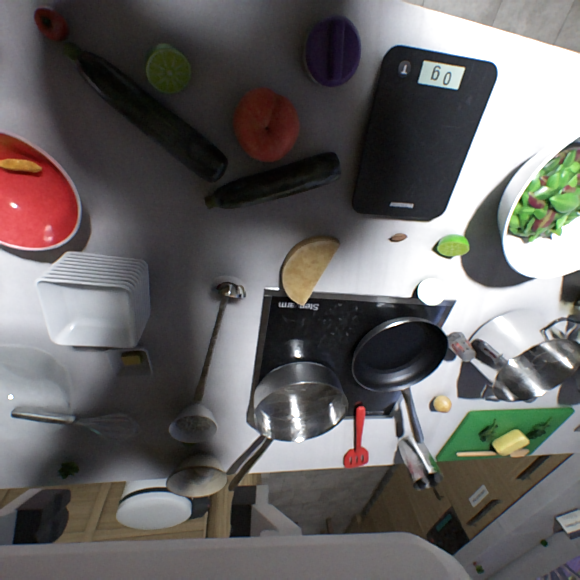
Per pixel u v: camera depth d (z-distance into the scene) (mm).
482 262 607
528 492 1593
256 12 355
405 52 382
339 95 413
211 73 380
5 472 758
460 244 528
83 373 618
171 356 626
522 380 745
